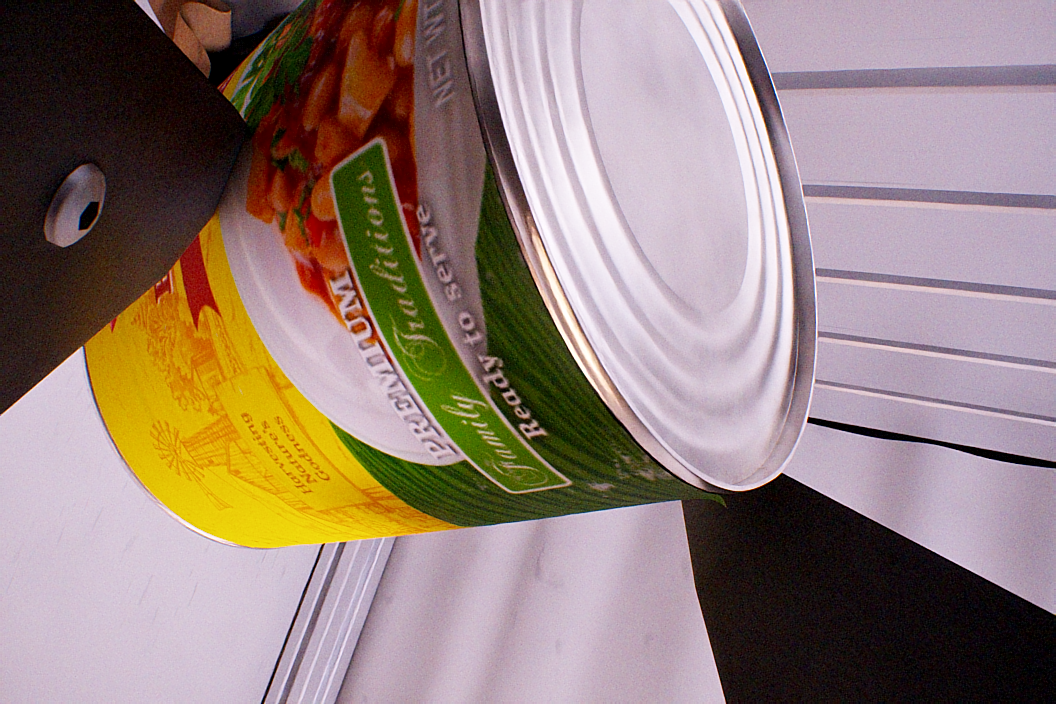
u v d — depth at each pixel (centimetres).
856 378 41.6
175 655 52.8
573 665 51.7
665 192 8.4
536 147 6.6
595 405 6.6
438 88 6.2
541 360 6.5
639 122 8.3
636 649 49.8
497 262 6.3
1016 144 22.7
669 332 7.8
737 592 9.0
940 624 6.6
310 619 60.2
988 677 6.0
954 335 33.6
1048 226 25.0
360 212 7.0
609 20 8.2
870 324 36.2
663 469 7.2
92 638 47.3
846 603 7.6
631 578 52.6
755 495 9.4
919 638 6.7
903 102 23.5
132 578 49.6
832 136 26.5
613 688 49.5
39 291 5.2
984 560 40.8
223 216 8.7
